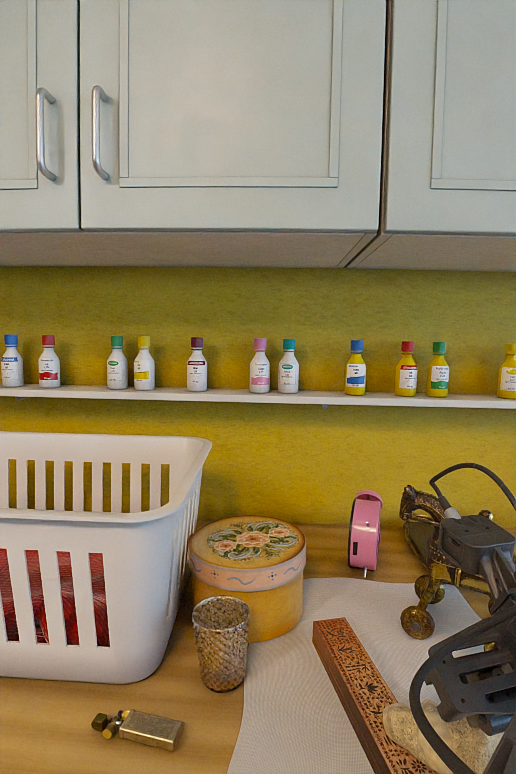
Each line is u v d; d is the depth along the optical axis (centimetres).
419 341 89.0
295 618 59.6
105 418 94.1
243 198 56.7
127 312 91.2
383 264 82.0
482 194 55.2
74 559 45.7
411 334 89.0
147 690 48.7
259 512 95.0
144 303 90.8
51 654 48.4
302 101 54.9
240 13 53.9
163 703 46.9
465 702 28.0
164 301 90.6
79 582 46.2
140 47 55.0
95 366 92.9
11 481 96.9
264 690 49.0
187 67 55.0
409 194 55.6
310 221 56.6
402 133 54.8
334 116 54.7
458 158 54.8
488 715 30.7
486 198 55.2
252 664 53.0
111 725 42.6
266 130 55.5
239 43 54.4
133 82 55.5
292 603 58.7
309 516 94.5
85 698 47.2
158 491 77.2
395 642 57.2
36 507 77.9
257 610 56.0
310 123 55.1
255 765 39.9
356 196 55.9
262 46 54.3
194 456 76.2
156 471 77.1
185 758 40.6
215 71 54.9
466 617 62.4
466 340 88.6
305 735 43.3
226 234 59.8
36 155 53.9
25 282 91.5
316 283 88.7
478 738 35.1
